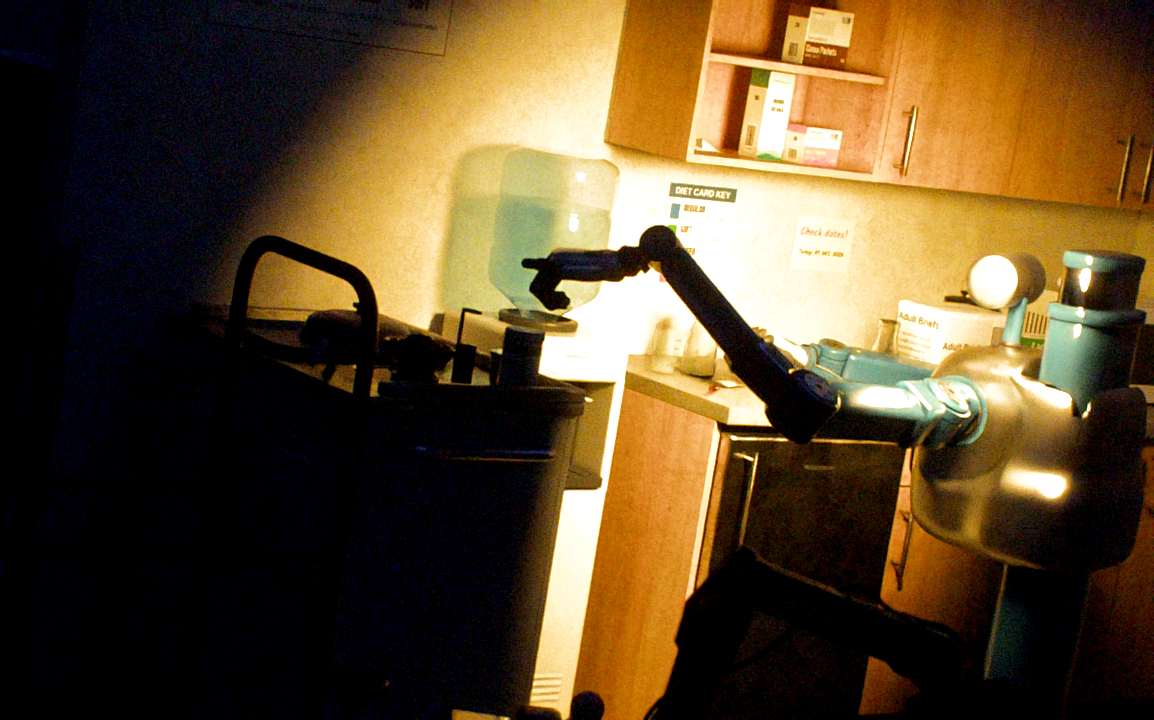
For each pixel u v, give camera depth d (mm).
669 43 6038
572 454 6070
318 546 5033
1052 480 5270
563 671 6035
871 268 6827
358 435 4293
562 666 6030
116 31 5426
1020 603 5361
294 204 5765
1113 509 5355
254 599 5220
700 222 6451
